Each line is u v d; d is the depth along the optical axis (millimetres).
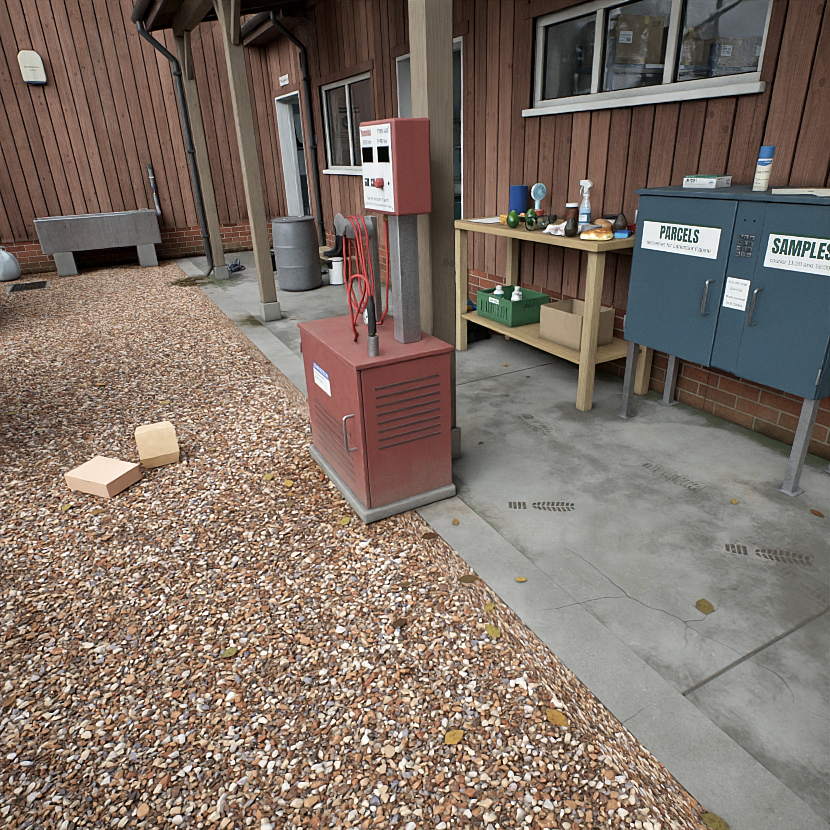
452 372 2635
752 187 2556
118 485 2619
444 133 2233
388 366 2160
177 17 5809
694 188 2624
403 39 5044
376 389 2168
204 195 6713
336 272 6533
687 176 2674
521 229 3429
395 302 2274
